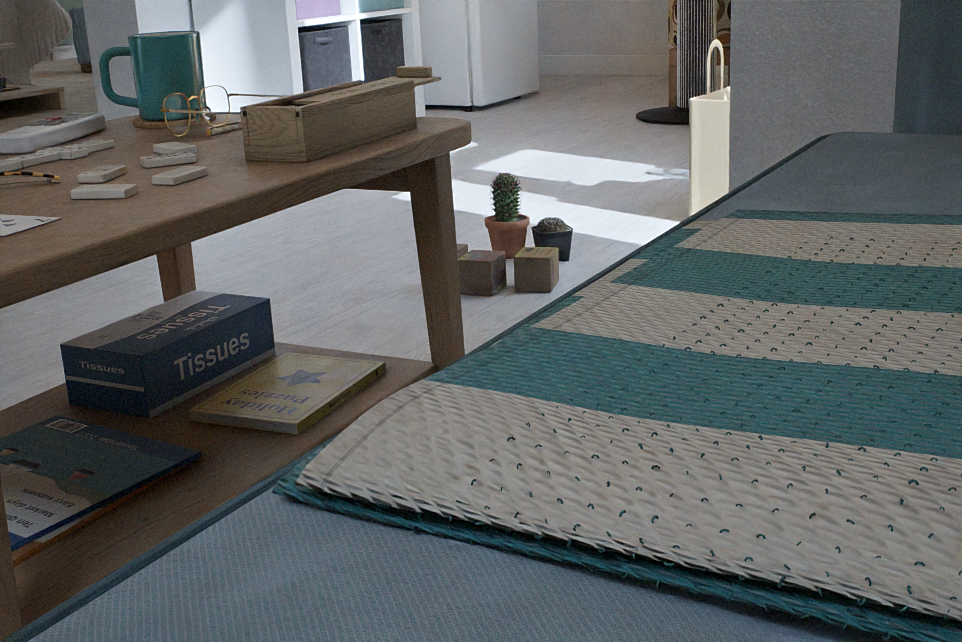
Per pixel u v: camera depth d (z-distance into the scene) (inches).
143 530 39.62
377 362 53.27
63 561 37.81
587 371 17.82
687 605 13.11
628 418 15.92
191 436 47.26
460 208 114.02
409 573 13.92
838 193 33.64
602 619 12.89
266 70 152.71
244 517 15.93
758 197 33.65
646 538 13.20
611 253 94.85
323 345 75.99
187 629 13.19
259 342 55.39
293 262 97.00
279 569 14.33
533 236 93.58
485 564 14.04
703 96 102.72
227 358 53.42
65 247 31.78
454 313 53.44
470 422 15.97
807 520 12.88
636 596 13.29
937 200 32.15
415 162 46.96
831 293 20.95
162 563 14.89
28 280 30.32
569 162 135.08
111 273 96.41
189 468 44.28
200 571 14.49
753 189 34.77
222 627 13.15
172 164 43.78
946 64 42.80
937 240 23.60
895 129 45.05
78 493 41.72
